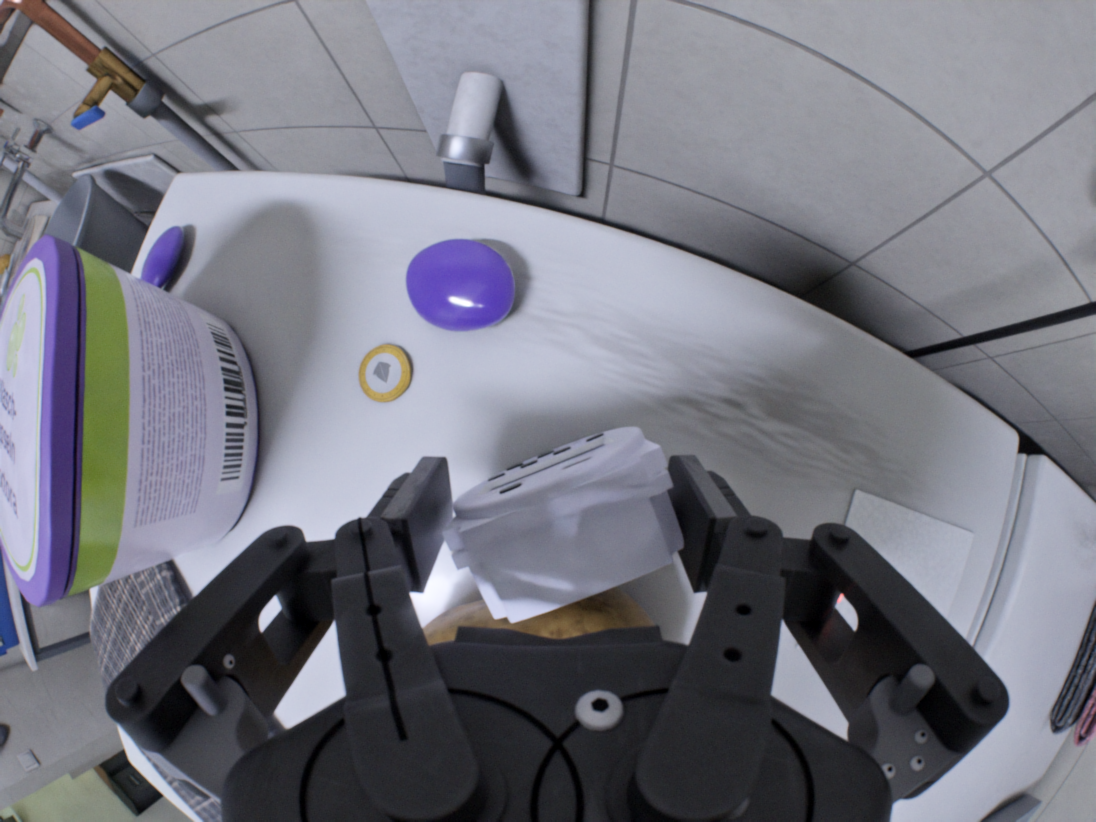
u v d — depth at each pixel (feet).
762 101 0.509
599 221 1.161
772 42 0.380
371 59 0.630
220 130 0.939
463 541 0.315
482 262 0.466
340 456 0.523
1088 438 0.628
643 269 0.517
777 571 0.210
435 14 0.463
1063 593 0.409
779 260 0.983
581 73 0.563
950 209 0.469
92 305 0.228
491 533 0.314
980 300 0.620
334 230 0.545
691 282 0.513
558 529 0.318
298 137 0.993
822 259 0.879
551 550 0.321
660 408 0.506
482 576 0.340
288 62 0.624
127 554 0.286
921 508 0.473
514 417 0.514
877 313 0.971
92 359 0.224
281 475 0.526
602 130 0.751
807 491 0.489
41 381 0.172
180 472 0.356
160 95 0.615
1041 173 0.231
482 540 0.314
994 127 0.248
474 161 0.680
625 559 0.321
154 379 0.315
